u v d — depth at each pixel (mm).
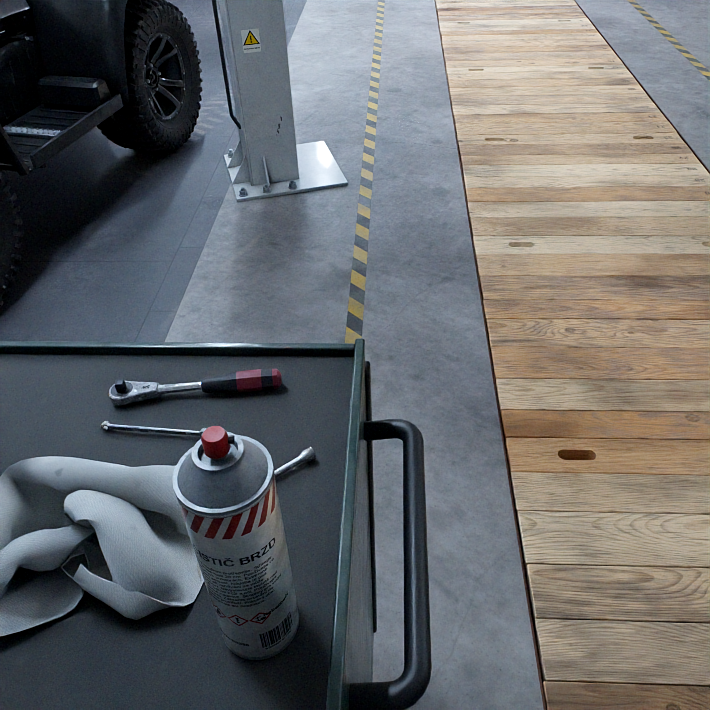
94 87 2729
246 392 792
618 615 1448
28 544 570
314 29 4932
